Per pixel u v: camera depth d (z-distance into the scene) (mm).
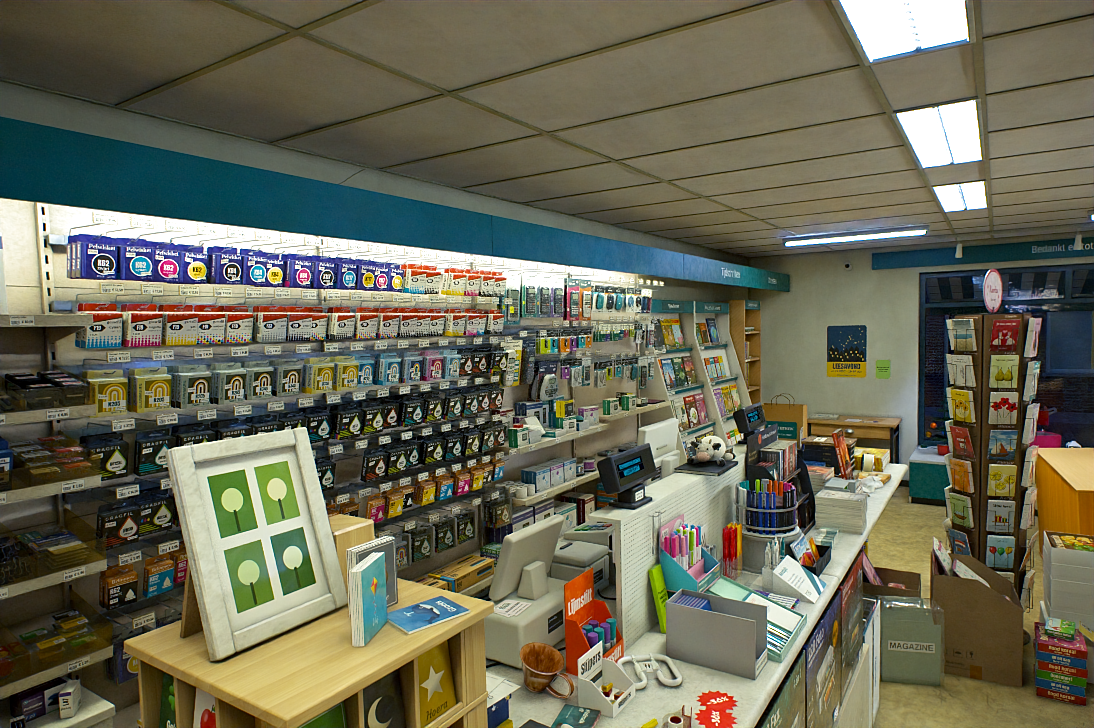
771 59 2077
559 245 3836
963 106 2587
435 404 3278
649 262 4827
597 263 4202
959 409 3896
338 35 1834
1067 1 1743
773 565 2068
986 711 3193
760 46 1978
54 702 1967
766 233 6120
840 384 7833
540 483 3958
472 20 1765
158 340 2200
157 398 2204
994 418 3755
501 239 3389
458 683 719
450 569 3398
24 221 2081
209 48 1896
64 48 1873
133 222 2068
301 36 1823
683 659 1657
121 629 2176
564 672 1619
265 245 2766
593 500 4621
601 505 4754
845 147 3154
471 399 3484
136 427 2319
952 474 3960
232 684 584
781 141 3021
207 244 2563
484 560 3517
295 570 710
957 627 3506
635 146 3044
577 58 2021
